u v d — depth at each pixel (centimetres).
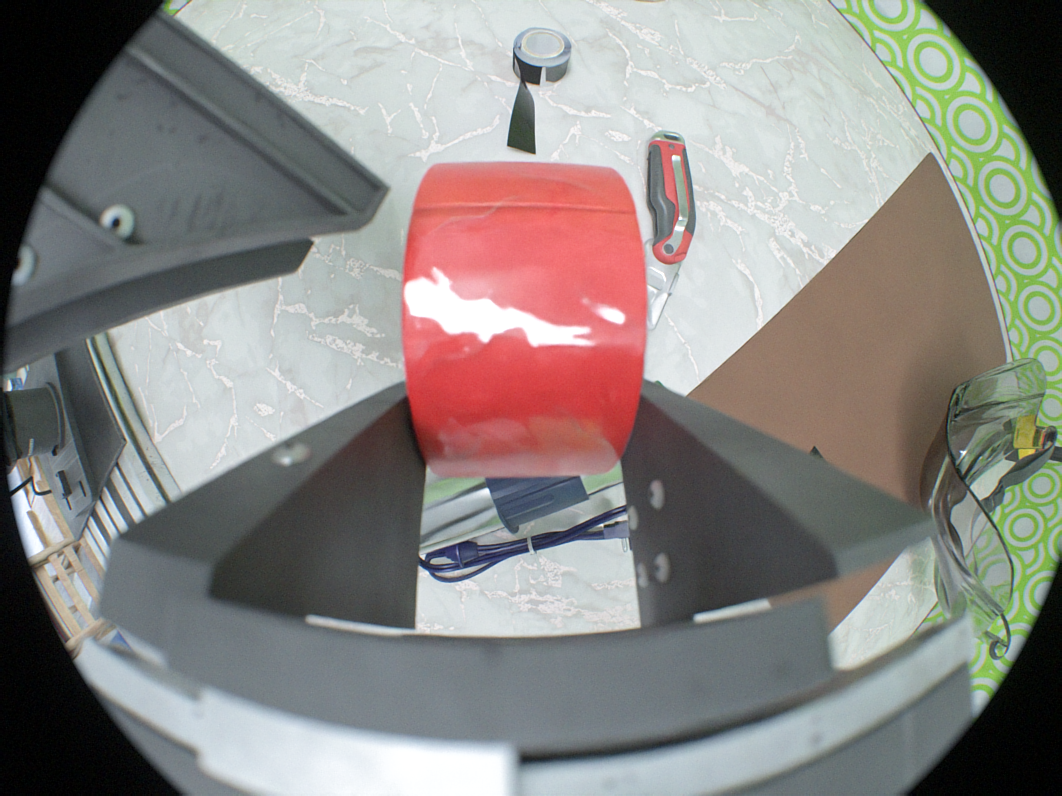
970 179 26.9
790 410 28.1
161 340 23.2
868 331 28.5
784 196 27.2
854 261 27.9
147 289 6.1
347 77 23.2
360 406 8.1
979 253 30.9
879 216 28.0
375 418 7.2
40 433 14.3
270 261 8.7
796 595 29.8
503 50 24.2
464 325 8.2
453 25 23.6
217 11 19.9
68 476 17.4
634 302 8.5
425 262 8.0
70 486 17.4
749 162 26.7
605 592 28.1
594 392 9.0
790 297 27.8
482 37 23.9
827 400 28.5
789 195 27.3
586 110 25.3
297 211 5.5
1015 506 31.1
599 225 8.5
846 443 29.0
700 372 27.4
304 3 21.5
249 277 8.3
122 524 19.9
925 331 29.5
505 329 8.3
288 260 9.1
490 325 8.3
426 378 8.5
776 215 27.2
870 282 28.3
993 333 31.6
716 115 26.2
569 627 28.0
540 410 9.1
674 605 6.6
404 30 23.2
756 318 27.6
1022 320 28.7
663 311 26.9
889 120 28.0
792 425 28.2
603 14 24.6
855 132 27.6
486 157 24.9
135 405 23.2
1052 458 27.5
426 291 8.1
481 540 26.8
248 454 24.8
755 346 27.4
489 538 26.9
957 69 18.2
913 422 30.0
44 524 85.9
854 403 28.8
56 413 16.3
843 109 27.3
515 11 23.9
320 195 5.5
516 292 8.2
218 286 7.6
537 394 8.9
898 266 28.6
